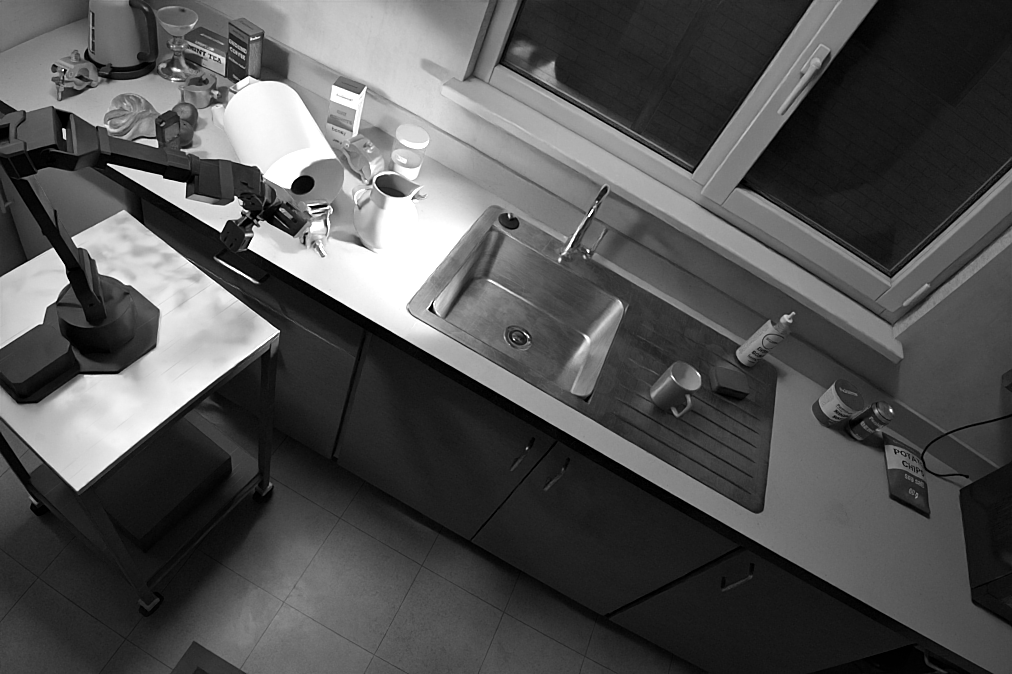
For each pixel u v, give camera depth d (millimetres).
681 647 1790
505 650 1799
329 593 1724
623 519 1436
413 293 1314
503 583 1925
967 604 1334
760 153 1338
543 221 1631
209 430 1666
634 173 1486
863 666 1752
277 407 1744
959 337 1390
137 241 1185
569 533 1578
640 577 1592
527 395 1253
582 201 1564
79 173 1341
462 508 1717
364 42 1492
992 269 1251
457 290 1508
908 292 1407
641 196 1431
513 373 1273
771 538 1250
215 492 1571
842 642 1442
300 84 1631
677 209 1453
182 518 1501
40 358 919
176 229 1355
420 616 1775
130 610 1506
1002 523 1364
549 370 1531
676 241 1536
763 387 1535
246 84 1500
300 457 1942
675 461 1282
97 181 1333
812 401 1579
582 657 1864
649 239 1562
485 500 1633
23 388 897
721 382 1440
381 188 1322
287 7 1501
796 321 1552
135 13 1324
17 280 1037
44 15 1390
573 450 1329
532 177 1573
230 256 1341
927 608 1282
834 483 1419
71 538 1552
